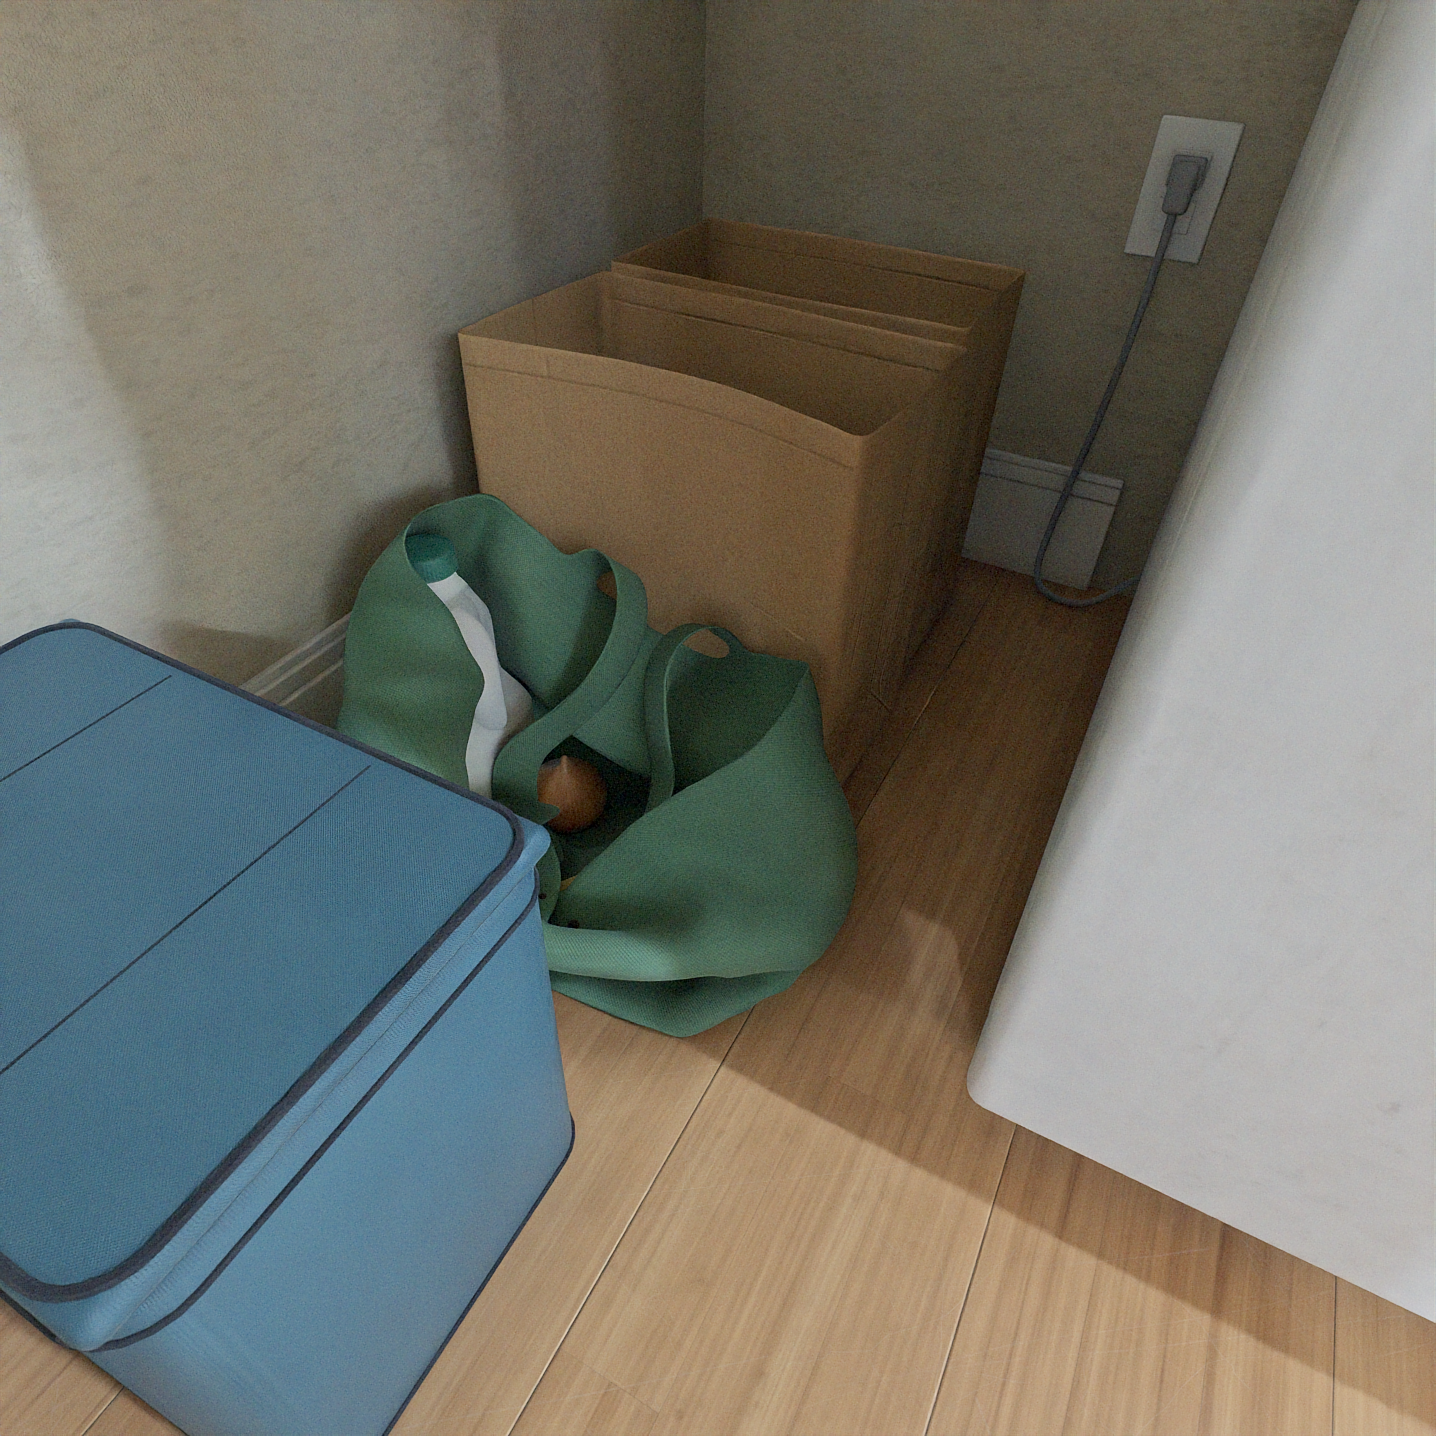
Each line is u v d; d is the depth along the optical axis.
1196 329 0.930
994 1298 0.545
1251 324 0.405
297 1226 0.349
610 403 0.692
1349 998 0.365
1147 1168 0.484
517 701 0.778
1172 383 0.967
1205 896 0.370
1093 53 0.845
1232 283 0.894
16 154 0.485
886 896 0.766
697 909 0.638
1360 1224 0.434
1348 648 0.291
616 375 0.678
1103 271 0.939
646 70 0.919
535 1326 0.527
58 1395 0.496
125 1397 0.496
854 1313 0.537
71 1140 0.314
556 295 0.788
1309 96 0.794
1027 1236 0.571
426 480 0.834
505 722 0.757
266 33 0.579
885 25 0.907
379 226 0.701
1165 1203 0.588
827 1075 0.646
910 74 0.921
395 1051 0.370
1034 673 0.999
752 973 0.657
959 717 0.940
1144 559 1.084
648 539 0.745
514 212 0.822
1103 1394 0.511
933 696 0.964
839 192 1.014
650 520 0.734
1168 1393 0.512
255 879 0.400
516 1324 0.527
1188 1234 0.575
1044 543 1.096
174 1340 0.313
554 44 0.798
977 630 1.056
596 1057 0.651
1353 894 0.338
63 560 0.575
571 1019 0.672
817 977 0.705
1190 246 0.889
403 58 0.671
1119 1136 0.480
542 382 0.700
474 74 0.733
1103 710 0.490
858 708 0.800
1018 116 0.899
